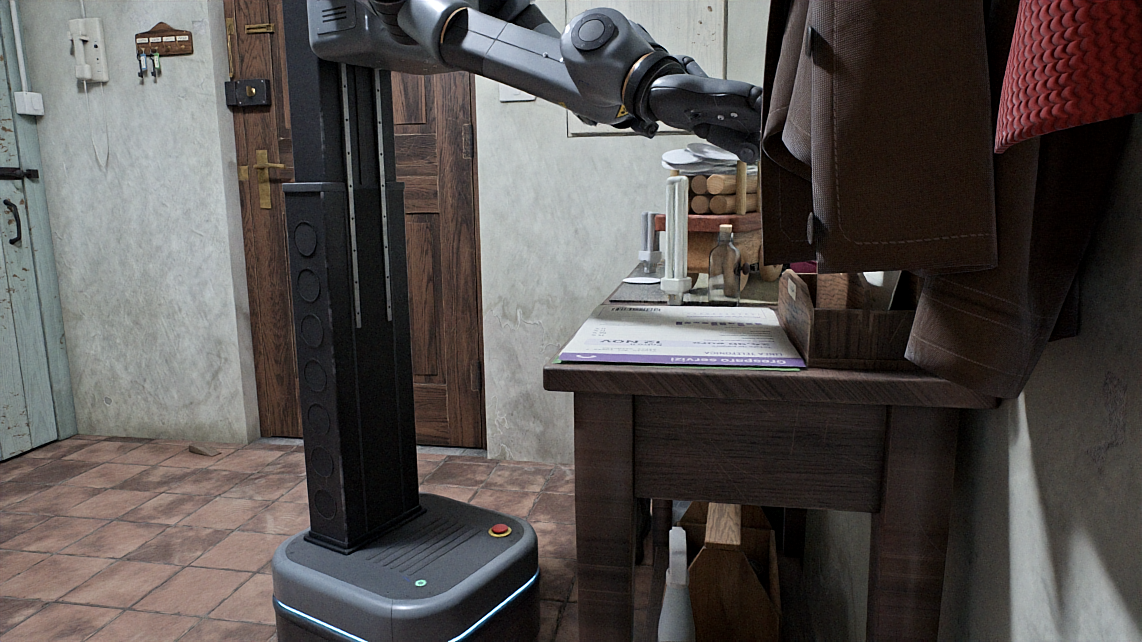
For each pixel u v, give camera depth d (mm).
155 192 2684
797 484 657
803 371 615
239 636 1602
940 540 626
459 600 1301
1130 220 408
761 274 1115
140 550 1988
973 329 398
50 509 2252
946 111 378
